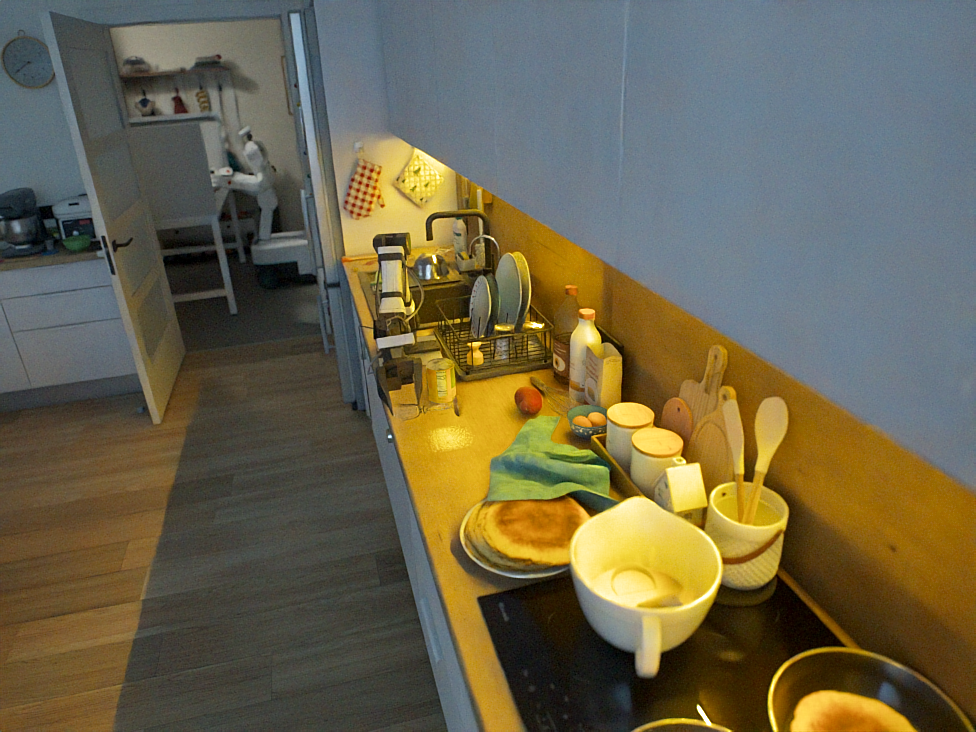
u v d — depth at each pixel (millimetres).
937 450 460
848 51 481
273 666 2044
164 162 4439
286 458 3157
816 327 563
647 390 1526
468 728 1211
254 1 3655
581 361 1657
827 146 518
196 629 2191
